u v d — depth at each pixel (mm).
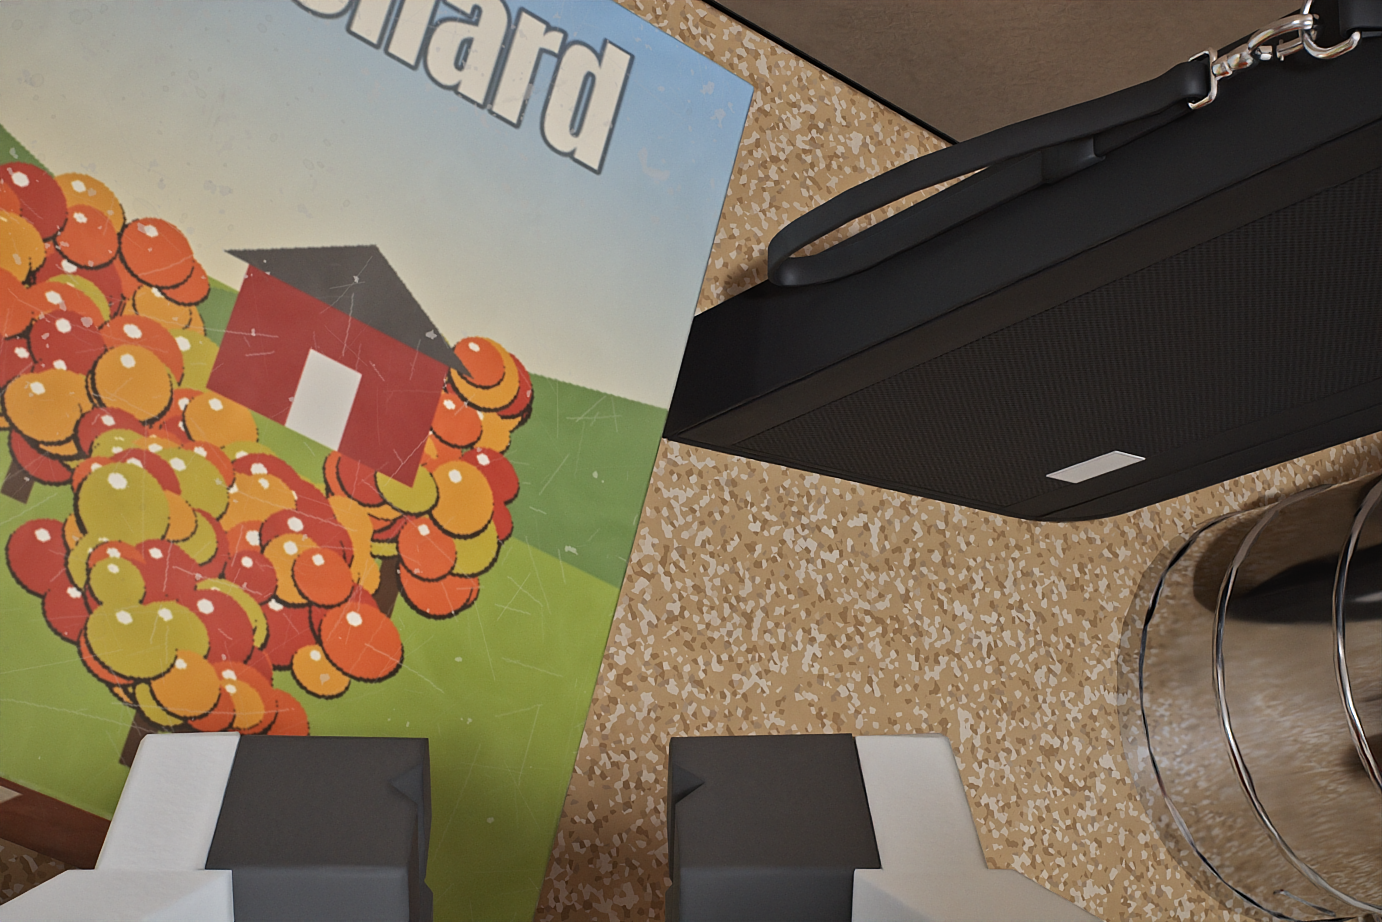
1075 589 715
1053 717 700
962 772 678
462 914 527
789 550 663
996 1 709
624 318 583
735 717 642
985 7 713
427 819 136
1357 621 647
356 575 531
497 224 570
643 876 617
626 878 614
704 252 600
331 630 525
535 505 559
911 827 126
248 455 524
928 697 678
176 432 516
